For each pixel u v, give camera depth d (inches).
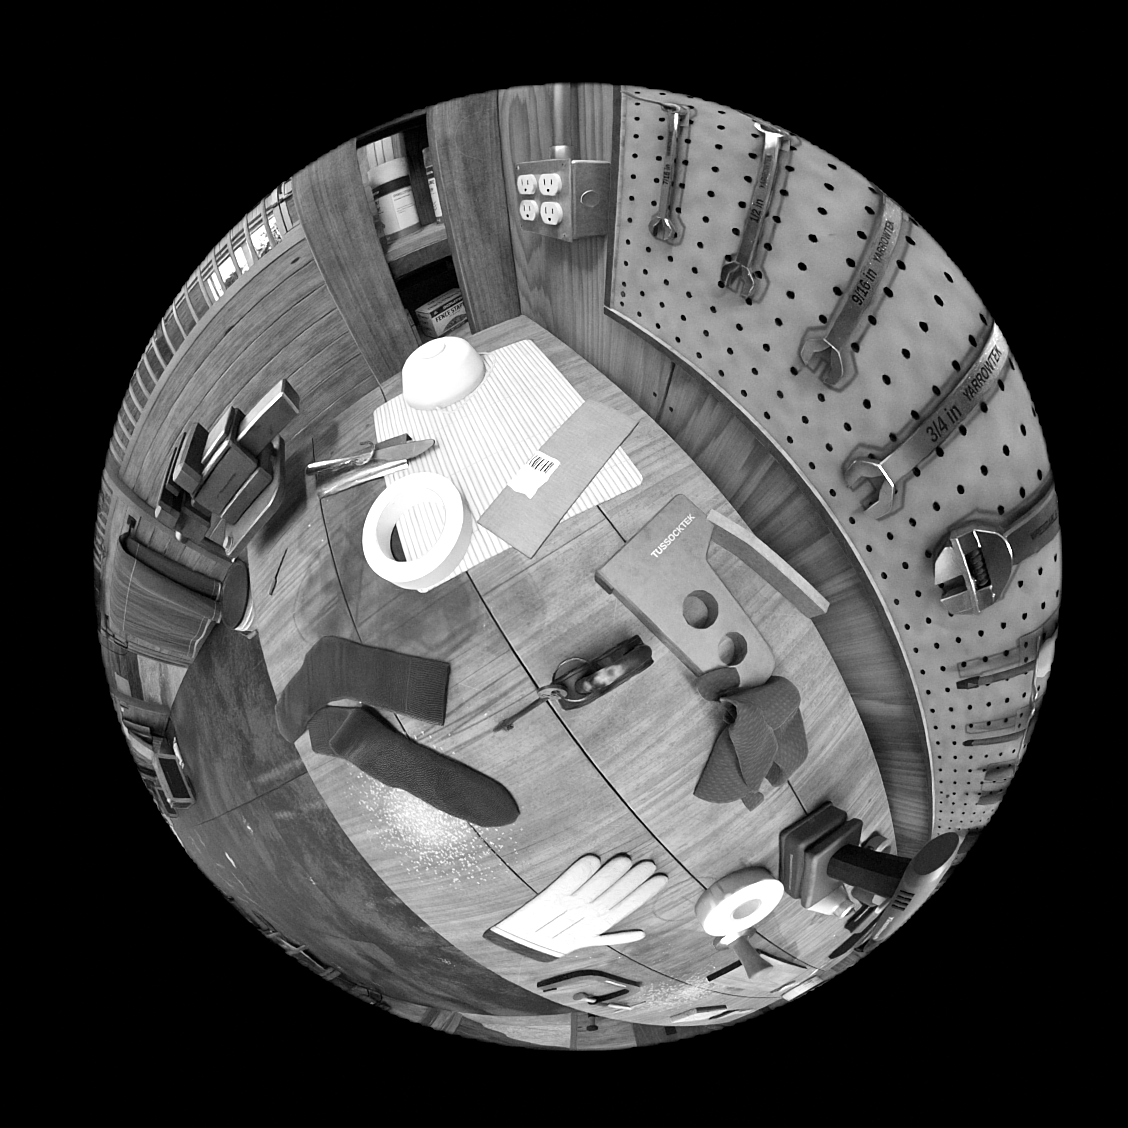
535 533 12.26
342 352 33.32
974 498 2.68
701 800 9.55
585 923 7.42
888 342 3.09
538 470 13.06
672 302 7.93
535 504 12.61
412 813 9.21
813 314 4.41
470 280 13.86
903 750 7.57
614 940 6.91
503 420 14.10
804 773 9.53
